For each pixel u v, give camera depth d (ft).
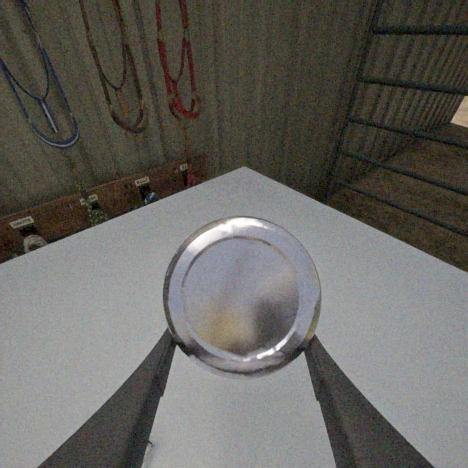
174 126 3.370
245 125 4.212
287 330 0.399
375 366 1.437
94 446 0.273
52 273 2.027
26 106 2.322
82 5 1.950
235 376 0.400
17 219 2.579
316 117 5.390
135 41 2.536
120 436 0.282
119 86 2.517
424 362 1.450
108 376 1.416
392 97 7.373
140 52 2.613
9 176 2.486
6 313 1.745
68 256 2.178
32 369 1.452
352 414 0.304
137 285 1.918
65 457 0.263
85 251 2.224
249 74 3.760
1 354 1.523
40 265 2.099
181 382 1.386
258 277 0.406
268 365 0.395
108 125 2.853
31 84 2.244
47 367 1.460
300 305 0.399
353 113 6.457
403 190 8.253
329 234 2.356
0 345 1.567
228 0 3.013
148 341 1.572
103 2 2.308
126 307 1.767
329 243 2.258
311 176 6.644
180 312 0.407
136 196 3.348
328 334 1.590
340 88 5.512
